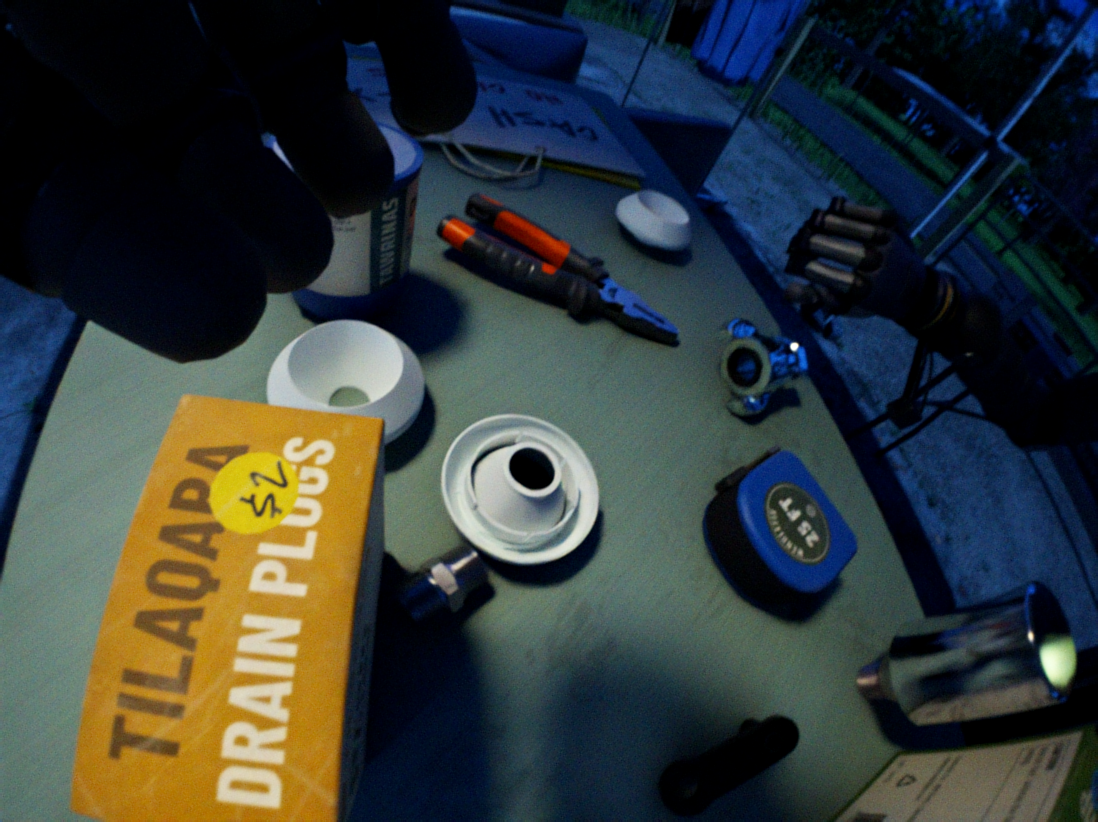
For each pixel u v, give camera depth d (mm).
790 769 182
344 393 231
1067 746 103
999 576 1502
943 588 1354
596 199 425
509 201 378
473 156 410
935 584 1352
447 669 174
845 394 1799
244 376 219
